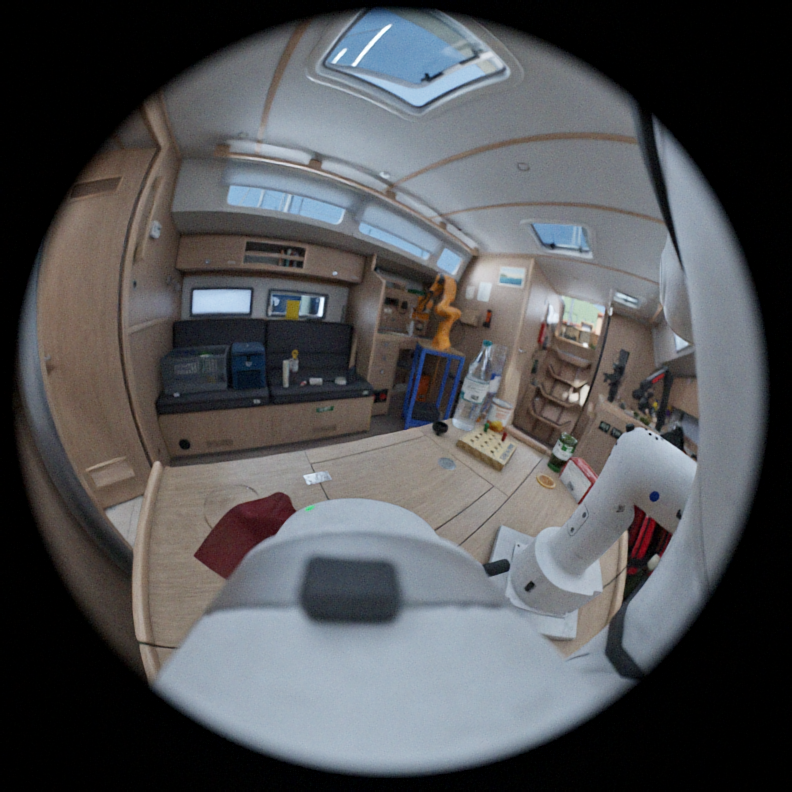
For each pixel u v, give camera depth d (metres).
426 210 1.328
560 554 0.169
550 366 2.490
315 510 0.073
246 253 1.228
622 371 0.851
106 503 0.331
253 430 1.302
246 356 1.175
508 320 1.887
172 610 0.070
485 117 0.305
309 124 0.424
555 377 2.394
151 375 0.765
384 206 1.286
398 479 0.449
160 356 0.890
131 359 0.528
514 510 0.387
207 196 0.620
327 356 2.000
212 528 0.219
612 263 0.860
